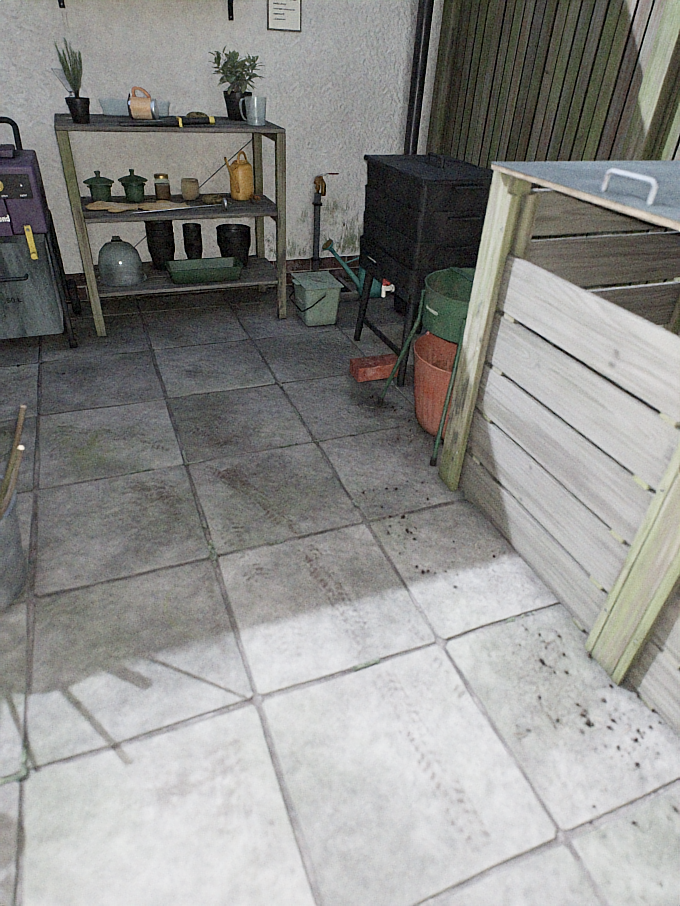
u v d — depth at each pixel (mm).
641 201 1089
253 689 1296
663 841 1082
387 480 1938
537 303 1404
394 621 1464
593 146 2266
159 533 1674
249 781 1129
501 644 1423
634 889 1017
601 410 1275
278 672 1328
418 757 1185
